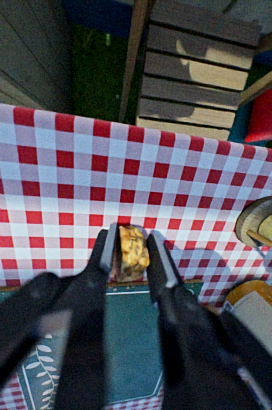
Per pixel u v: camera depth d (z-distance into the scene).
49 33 0.399
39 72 0.367
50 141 0.074
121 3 0.456
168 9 0.279
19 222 0.087
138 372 0.168
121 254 0.071
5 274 0.100
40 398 0.159
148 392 0.193
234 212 0.107
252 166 0.095
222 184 0.097
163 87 0.325
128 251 0.072
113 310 0.121
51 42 0.415
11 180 0.078
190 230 0.108
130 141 0.079
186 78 0.324
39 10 0.343
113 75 0.660
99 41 0.612
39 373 0.141
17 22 0.276
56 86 0.475
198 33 0.302
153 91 0.325
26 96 0.330
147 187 0.090
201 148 0.086
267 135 0.651
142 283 0.117
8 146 0.072
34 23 0.328
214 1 0.430
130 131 0.077
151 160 0.084
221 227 0.111
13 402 0.164
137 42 0.238
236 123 0.737
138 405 0.217
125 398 0.189
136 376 0.171
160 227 0.103
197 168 0.090
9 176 0.077
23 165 0.076
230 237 0.116
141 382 0.179
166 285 0.056
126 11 0.478
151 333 0.142
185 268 0.122
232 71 0.332
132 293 0.117
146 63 0.305
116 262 0.077
